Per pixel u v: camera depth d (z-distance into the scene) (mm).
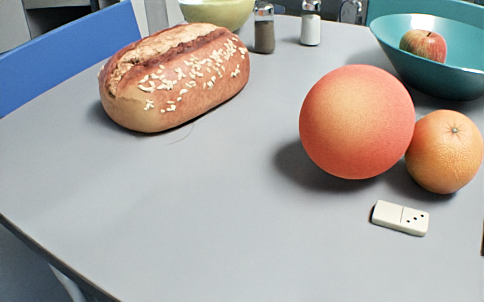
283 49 622
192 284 252
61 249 281
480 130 390
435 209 294
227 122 430
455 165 267
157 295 245
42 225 304
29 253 1173
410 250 262
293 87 498
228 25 650
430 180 285
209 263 267
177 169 362
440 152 270
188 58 403
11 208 323
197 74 401
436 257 253
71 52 662
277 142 391
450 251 255
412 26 559
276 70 548
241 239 285
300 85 502
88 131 433
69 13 1424
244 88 502
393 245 268
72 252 278
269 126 418
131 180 352
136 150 394
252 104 463
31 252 1177
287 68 552
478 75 372
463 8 717
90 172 365
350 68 295
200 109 423
